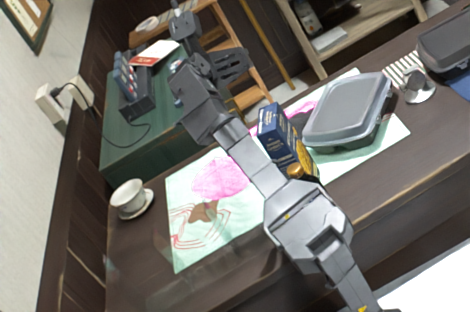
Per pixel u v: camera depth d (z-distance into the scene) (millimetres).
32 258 1218
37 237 1284
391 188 1313
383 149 1429
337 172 1424
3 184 1266
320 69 3143
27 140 1488
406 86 1518
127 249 1502
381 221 1322
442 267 1320
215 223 1448
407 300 1285
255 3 3405
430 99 1516
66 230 1431
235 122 967
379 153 1424
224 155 1676
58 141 1669
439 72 1519
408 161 1362
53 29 2128
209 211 1496
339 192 1368
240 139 954
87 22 2611
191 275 1332
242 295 1243
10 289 1085
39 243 1278
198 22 1091
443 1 3655
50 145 1604
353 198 1334
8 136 1402
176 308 1265
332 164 1457
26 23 1864
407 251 1382
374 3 3396
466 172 1354
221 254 1352
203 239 1417
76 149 1763
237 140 951
